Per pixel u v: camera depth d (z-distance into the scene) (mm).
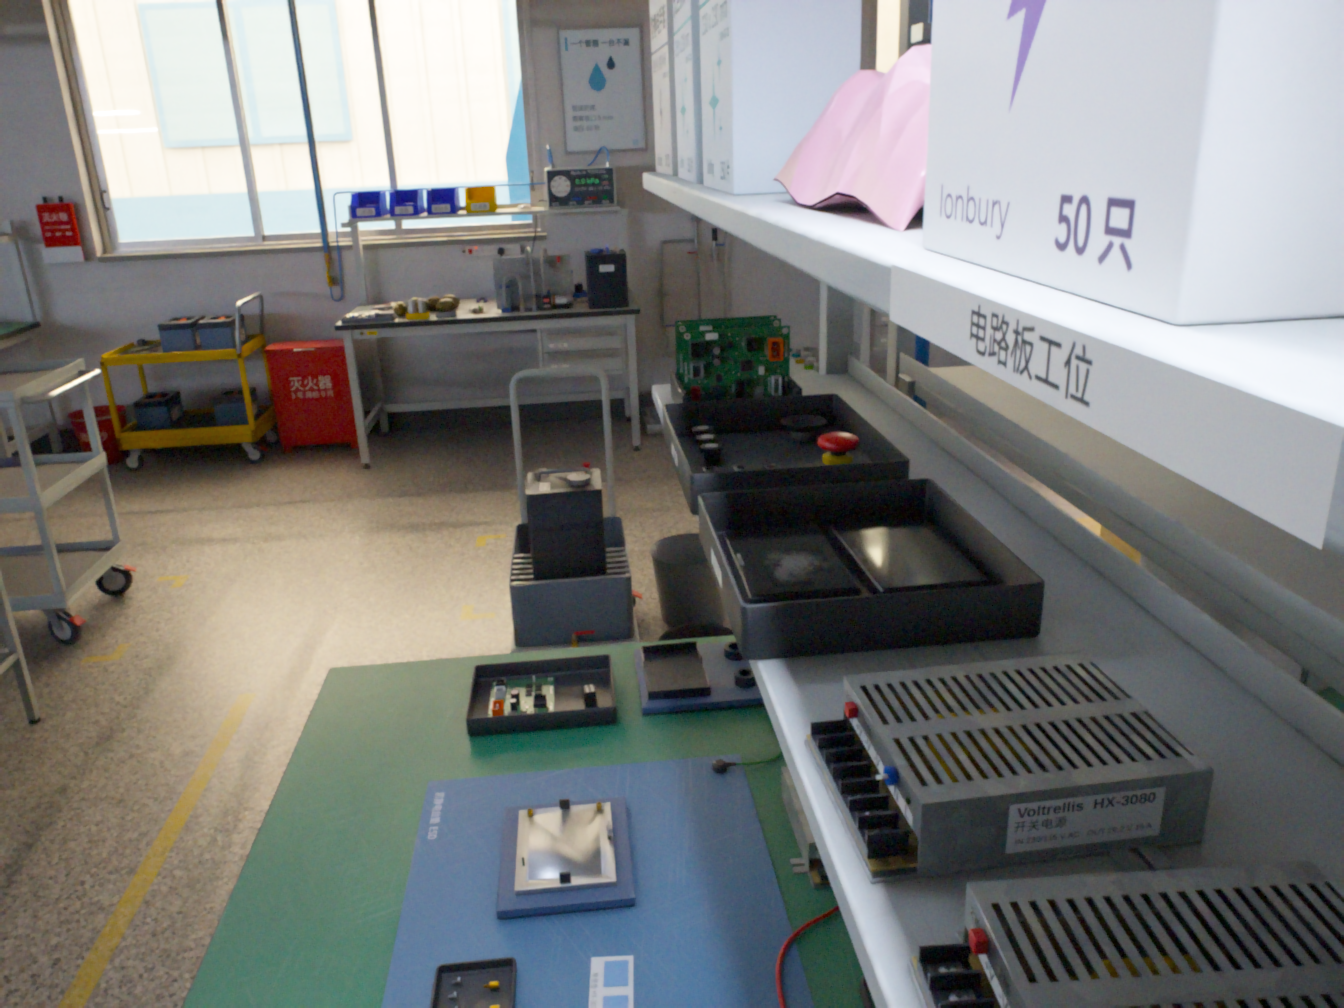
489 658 1556
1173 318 204
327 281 5534
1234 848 469
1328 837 474
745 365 1224
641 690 1419
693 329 1256
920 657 650
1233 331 197
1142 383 186
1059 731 532
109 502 3735
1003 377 247
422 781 1260
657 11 1164
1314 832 477
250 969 980
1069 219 245
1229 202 195
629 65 5386
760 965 956
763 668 645
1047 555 795
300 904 1062
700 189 824
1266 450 154
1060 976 352
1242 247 198
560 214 5603
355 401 5111
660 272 5722
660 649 1519
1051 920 377
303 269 5570
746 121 704
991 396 1269
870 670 637
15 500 3229
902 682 546
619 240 5678
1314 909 400
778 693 615
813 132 588
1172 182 201
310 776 1280
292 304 5625
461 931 1013
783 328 1213
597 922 1017
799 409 1153
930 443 1090
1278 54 187
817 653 656
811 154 577
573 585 2950
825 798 516
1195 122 192
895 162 443
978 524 757
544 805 1178
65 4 5150
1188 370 174
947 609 654
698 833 1141
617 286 5053
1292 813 491
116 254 5502
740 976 945
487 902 1051
